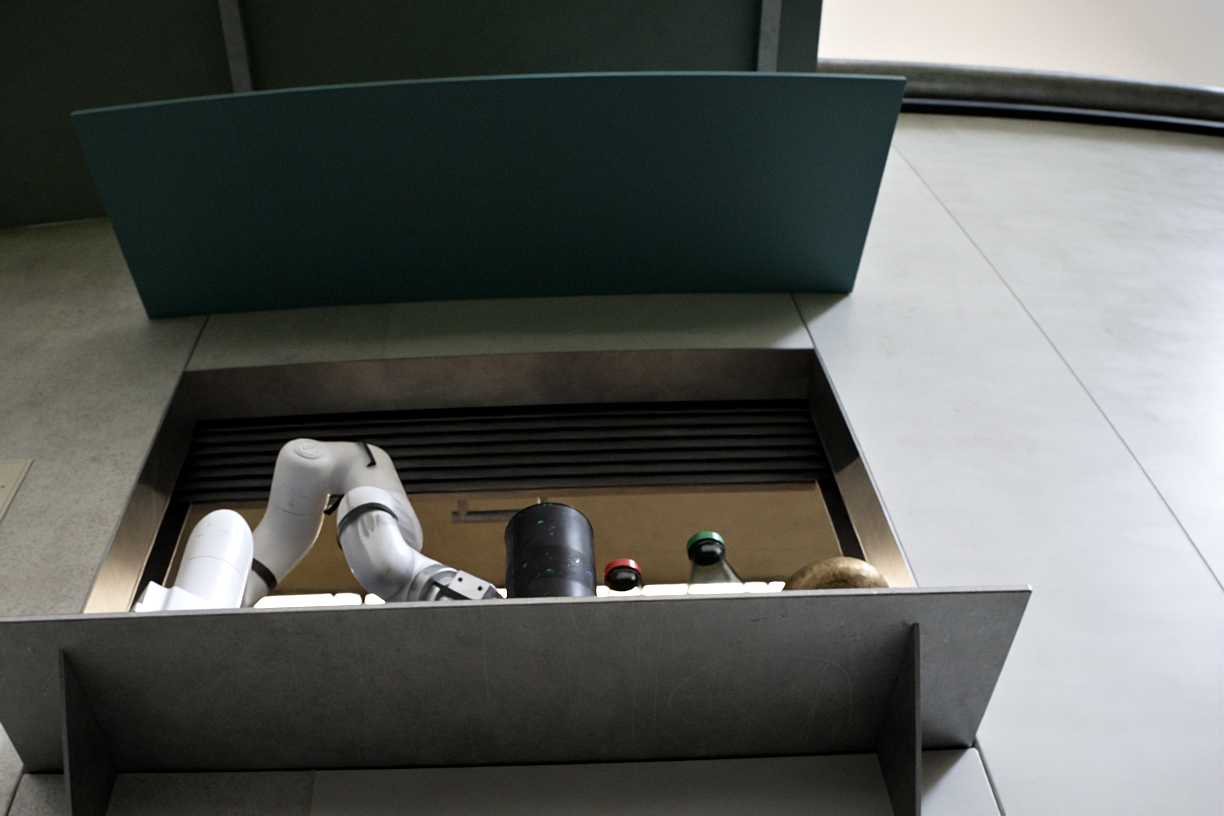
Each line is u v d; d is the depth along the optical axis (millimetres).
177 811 1170
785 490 1848
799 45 2135
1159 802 1115
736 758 1199
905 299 1955
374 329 1925
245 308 1993
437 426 1907
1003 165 2482
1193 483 1529
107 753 1180
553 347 1851
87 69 2153
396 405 1906
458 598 1285
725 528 3832
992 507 1496
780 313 1919
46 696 1124
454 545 3887
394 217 1819
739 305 1944
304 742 1177
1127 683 1244
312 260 1898
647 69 2183
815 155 1704
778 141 1683
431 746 1182
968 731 1171
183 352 1904
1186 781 1133
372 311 1976
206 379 1861
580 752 1190
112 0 2050
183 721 1152
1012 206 2290
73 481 1631
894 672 1102
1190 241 2177
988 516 1482
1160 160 2558
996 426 1644
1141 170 2494
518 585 1134
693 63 2172
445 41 2141
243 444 1912
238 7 2045
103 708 1138
